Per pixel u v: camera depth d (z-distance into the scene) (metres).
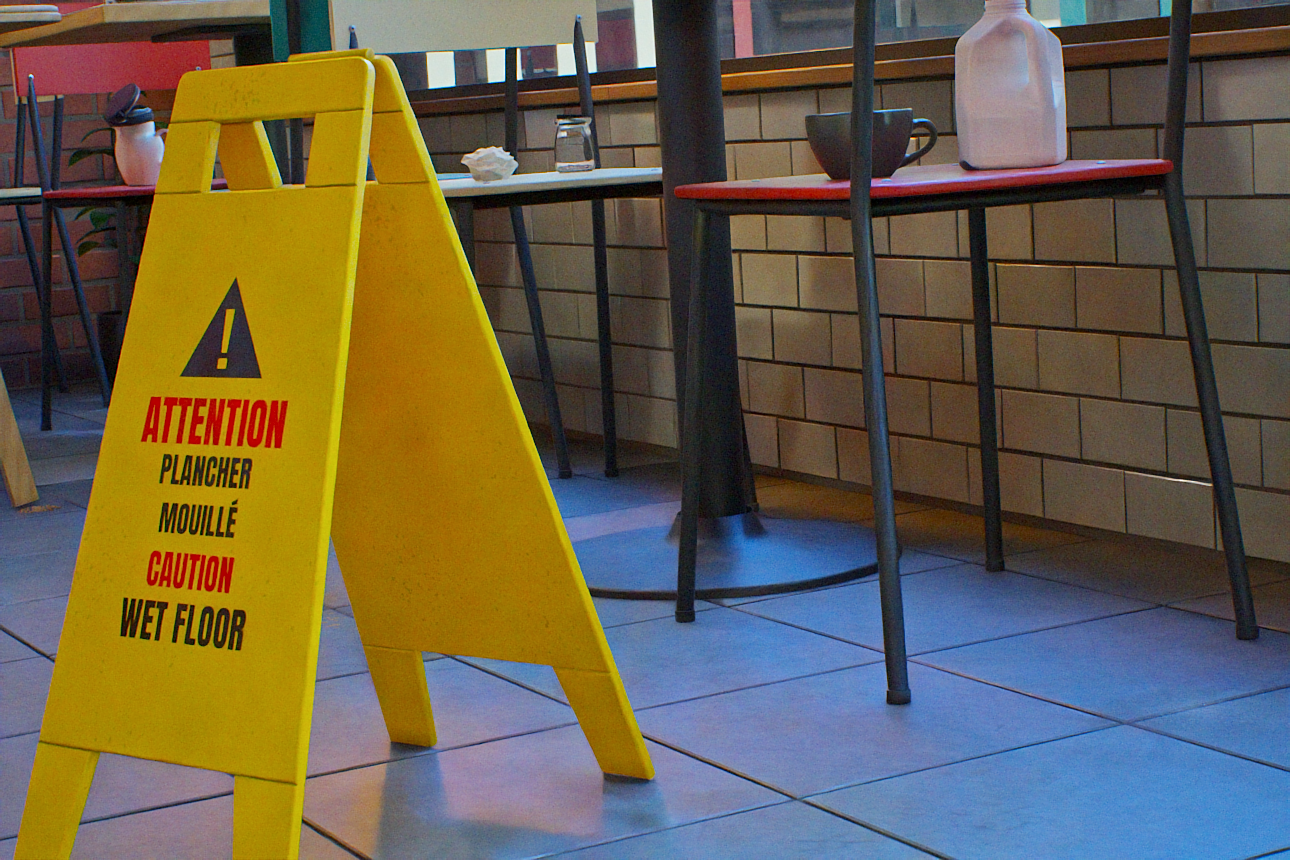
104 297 5.538
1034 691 2.144
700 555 2.763
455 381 1.845
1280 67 2.474
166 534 1.750
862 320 2.137
